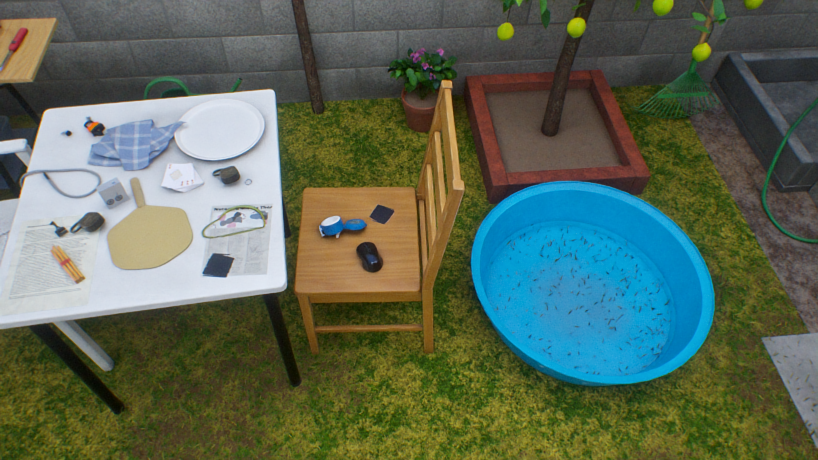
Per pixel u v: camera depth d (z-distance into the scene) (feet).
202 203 5.540
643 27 9.439
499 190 8.461
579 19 5.883
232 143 5.971
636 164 8.667
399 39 9.156
